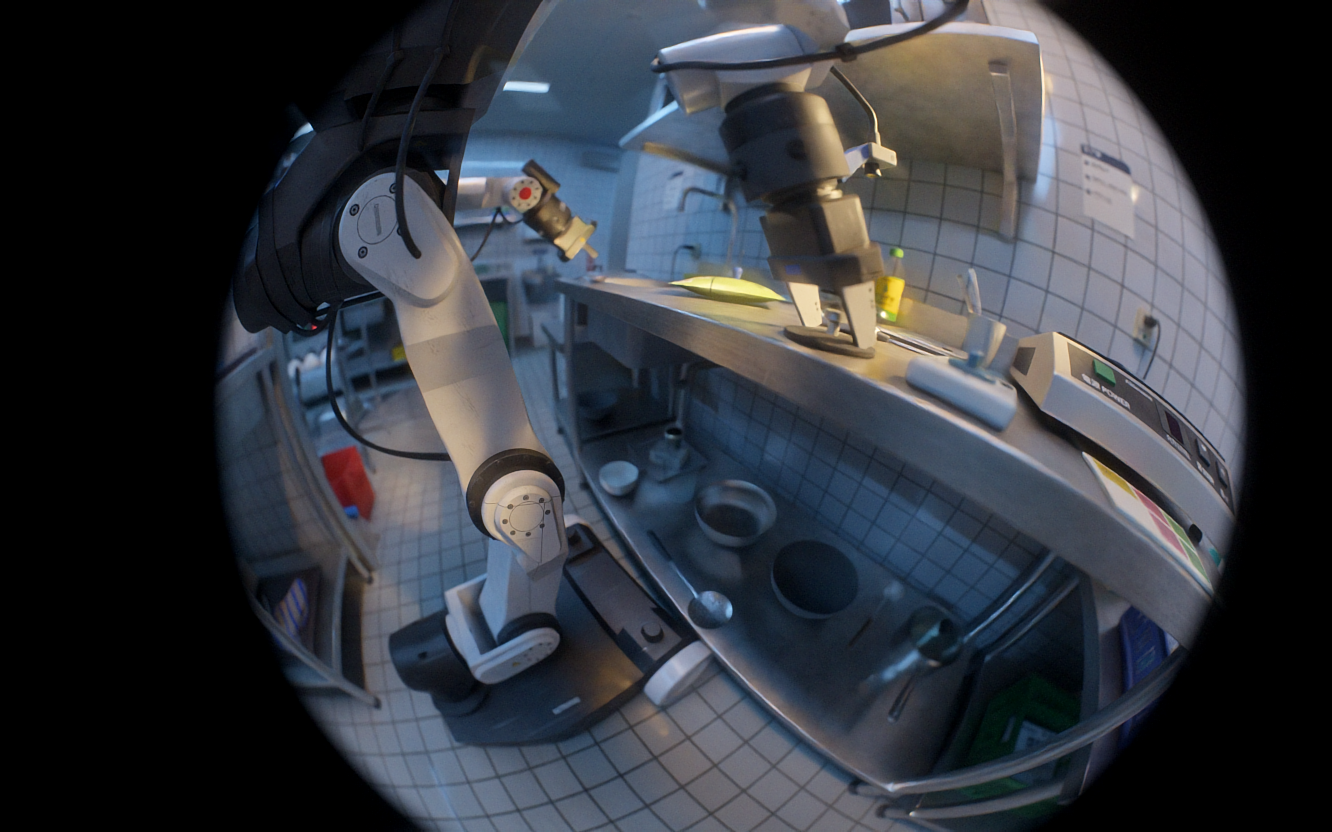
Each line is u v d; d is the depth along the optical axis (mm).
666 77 131
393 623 360
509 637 345
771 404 1062
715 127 564
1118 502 64
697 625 571
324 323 92
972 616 580
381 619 339
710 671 617
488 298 2405
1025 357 290
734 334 255
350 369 1152
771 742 437
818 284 208
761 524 883
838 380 191
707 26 681
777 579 707
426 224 122
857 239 184
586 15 441
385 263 106
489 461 273
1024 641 427
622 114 1761
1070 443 150
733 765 375
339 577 246
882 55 182
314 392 825
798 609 568
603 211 2822
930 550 693
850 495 883
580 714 345
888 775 234
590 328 874
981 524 573
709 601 638
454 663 248
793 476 1050
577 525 758
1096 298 270
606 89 1299
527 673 383
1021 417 180
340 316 961
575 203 2559
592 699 384
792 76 115
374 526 585
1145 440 77
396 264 115
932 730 306
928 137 363
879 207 612
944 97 218
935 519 677
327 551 260
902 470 739
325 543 275
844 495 900
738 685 586
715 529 857
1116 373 119
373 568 441
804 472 1008
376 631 294
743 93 127
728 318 300
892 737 317
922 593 716
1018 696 256
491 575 379
